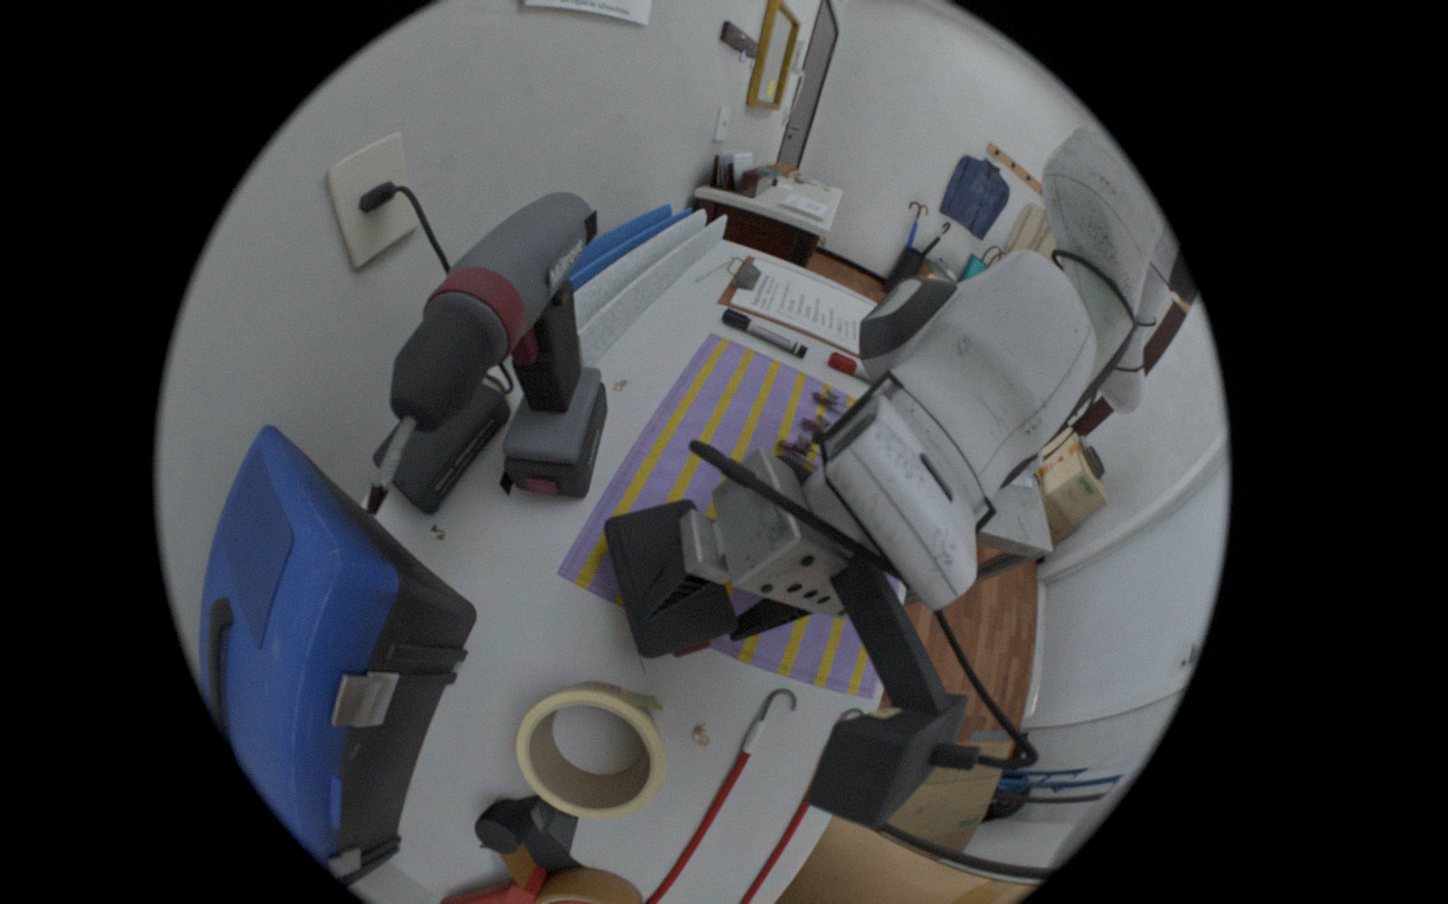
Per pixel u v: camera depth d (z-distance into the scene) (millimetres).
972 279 121
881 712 82
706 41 269
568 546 280
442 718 182
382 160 100
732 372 406
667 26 184
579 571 270
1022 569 1172
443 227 229
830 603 172
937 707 79
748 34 304
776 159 1217
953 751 59
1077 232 63
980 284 103
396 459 91
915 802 408
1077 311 63
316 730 50
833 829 278
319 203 72
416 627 148
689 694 234
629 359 396
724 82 442
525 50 107
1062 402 81
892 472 85
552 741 192
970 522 102
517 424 255
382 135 79
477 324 112
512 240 124
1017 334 84
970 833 293
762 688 242
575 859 136
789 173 975
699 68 342
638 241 464
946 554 79
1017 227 1178
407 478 239
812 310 510
